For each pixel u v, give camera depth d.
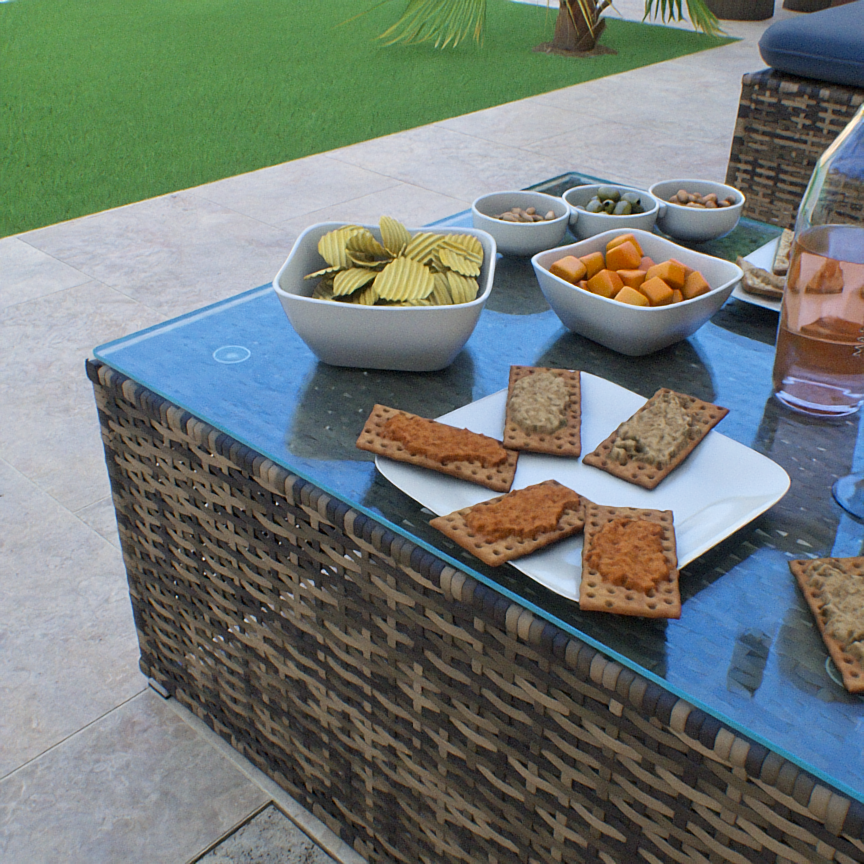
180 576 0.858
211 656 0.874
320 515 0.670
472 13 3.513
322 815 0.847
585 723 0.571
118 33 3.782
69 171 2.393
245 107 2.927
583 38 3.625
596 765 0.579
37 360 1.587
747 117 1.890
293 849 0.859
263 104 2.989
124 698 0.998
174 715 0.981
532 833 0.647
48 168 2.413
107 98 2.967
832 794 0.473
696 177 2.441
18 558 1.177
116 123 2.744
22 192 2.257
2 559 1.175
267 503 0.710
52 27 3.862
